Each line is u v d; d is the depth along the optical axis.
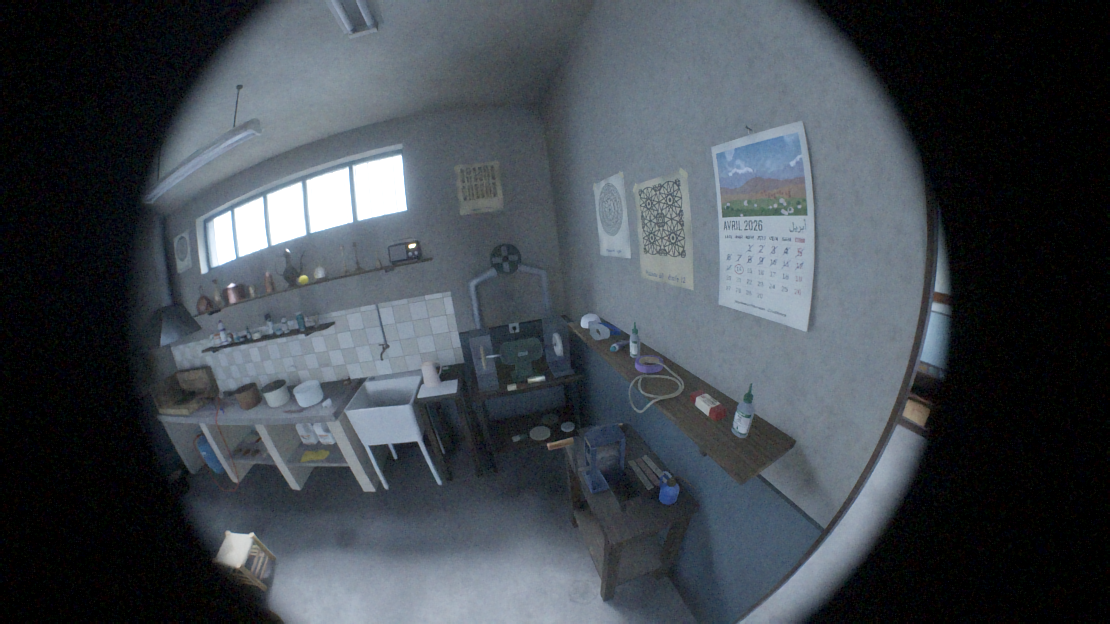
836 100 0.247
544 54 1.343
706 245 0.760
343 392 1.969
